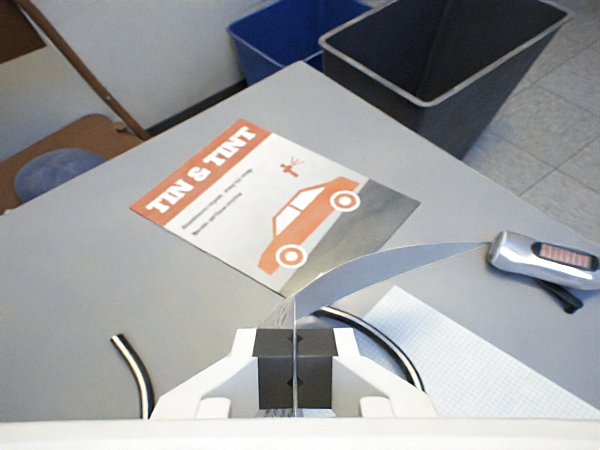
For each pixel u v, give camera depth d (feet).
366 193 1.813
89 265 1.691
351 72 3.041
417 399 0.297
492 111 3.925
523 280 1.637
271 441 0.229
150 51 3.993
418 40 3.857
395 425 0.242
